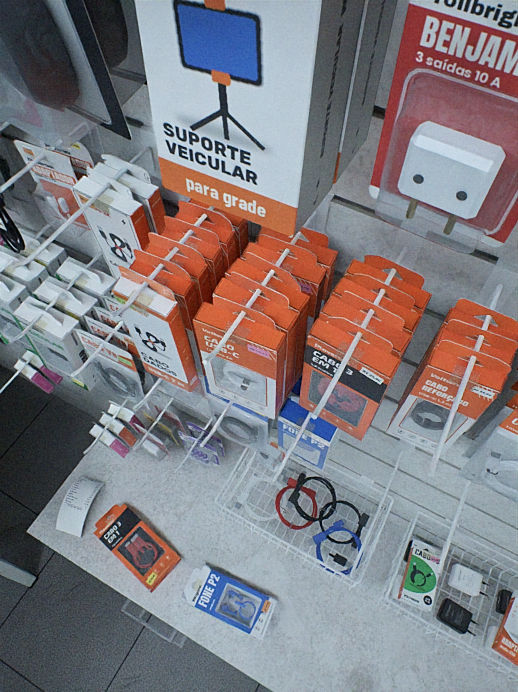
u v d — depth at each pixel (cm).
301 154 25.9
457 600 101.6
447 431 39.7
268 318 44.2
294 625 98.4
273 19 21.3
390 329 46.0
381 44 29.7
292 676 94.0
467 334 45.3
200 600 97.8
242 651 95.9
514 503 77.6
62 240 85.3
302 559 104.9
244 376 57.9
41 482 162.1
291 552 95.6
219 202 31.7
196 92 26.1
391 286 46.1
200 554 104.9
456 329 45.4
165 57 25.5
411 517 100.9
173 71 25.9
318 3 20.0
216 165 29.4
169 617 98.6
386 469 90.3
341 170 33.8
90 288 72.9
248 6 21.5
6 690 132.7
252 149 27.2
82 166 59.8
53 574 147.9
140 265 49.2
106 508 109.3
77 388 157.2
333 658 95.7
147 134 56.4
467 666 95.5
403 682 93.9
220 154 28.6
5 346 161.9
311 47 21.5
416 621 99.4
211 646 96.2
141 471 113.8
